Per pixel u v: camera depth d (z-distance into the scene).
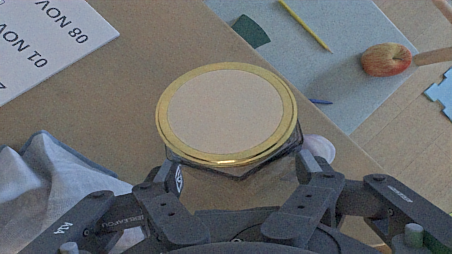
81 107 0.269
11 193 0.220
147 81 0.281
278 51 0.622
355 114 0.671
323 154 0.264
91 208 0.141
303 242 0.103
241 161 0.157
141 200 0.135
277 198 0.316
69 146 0.268
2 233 0.234
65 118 0.266
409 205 0.123
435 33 1.275
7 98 0.249
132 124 0.280
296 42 0.631
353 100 0.668
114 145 0.276
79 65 0.267
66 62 0.258
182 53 0.288
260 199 0.312
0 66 0.247
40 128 0.262
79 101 0.268
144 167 0.283
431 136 1.289
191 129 0.165
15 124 0.257
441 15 1.279
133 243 0.270
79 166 0.253
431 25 1.269
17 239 0.227
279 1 0.614
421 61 0.689
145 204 0.131
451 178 1.323
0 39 0.246
